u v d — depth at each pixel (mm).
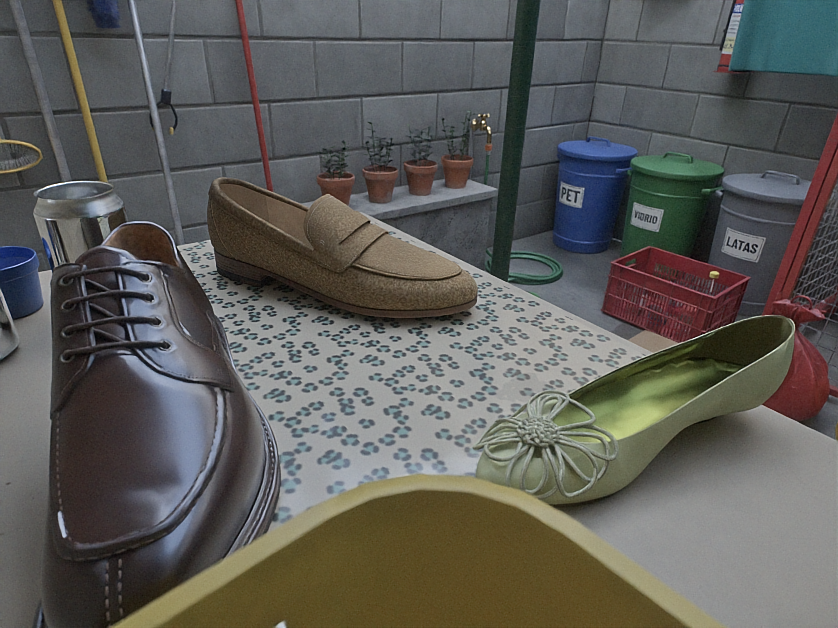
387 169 2389
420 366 450
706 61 2677
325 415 391
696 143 2812
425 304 502
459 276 518
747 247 2344
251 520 291
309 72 2126
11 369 432
